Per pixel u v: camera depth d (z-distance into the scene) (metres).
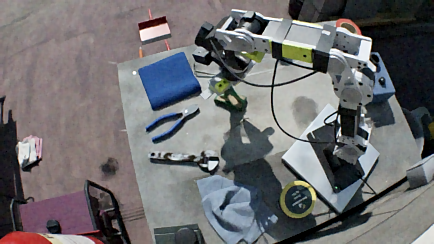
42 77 1.910
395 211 0.458
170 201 0.733
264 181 0.767
